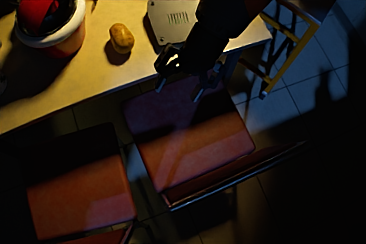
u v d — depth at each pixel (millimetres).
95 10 891
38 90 807
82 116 1567
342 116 1664
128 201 1016
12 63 826
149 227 1431
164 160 1062
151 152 1067
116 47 803
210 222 1462
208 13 494
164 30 839
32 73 821
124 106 1107
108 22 880
